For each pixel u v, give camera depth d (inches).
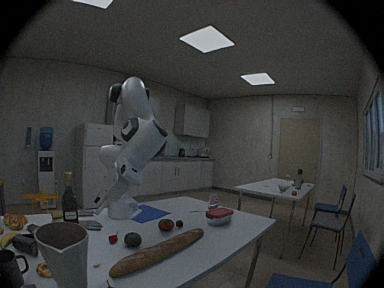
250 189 83.89
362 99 85.17
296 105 159.02
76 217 23.38
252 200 182.24
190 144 217.48
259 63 113.05
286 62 101.77
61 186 122.24
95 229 31.34
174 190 175.52
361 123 98.71
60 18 56.86
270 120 179.30
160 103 181.59
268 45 86.81
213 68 134.22
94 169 117.78
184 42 97.44
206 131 214.92
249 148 196.74
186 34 87.95
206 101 230.20
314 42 68.46
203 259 26.17
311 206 150.54
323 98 138.72
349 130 123.14
